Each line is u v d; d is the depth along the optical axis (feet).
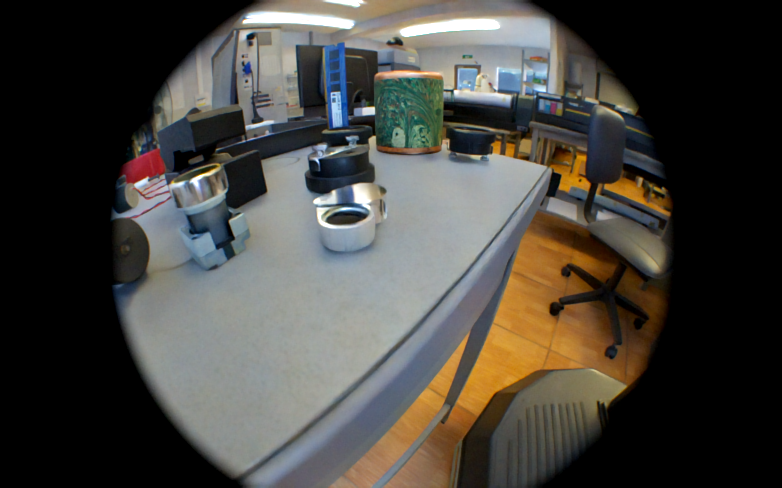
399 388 0.220
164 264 0.320
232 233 0.338
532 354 2.676
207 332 0.216
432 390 2.420
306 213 0.456
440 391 2.403
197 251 0.280
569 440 1.117
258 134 1.630
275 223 0.427
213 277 0.296
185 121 0.351
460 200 0.494
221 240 0.317
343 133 0.700
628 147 2.926
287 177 0.675
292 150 1.049
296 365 0.196
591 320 2.976
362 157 0.525
